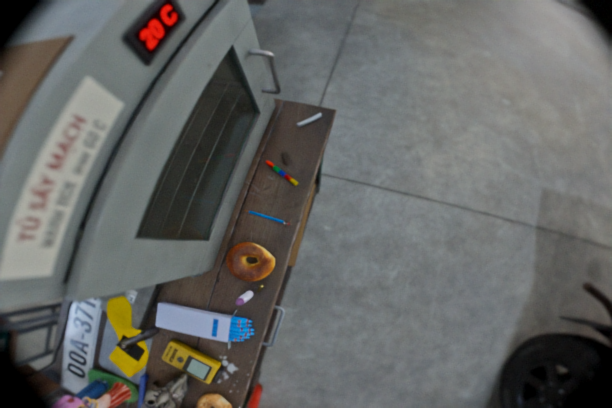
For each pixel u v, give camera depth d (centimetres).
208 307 51.1
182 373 46.6
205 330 47.2
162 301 50.6
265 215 54.8
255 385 106.8
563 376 83.1
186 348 46.5
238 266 49.7
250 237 54.0
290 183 56.8
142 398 43.0
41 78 13.3
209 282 51.7
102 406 34.7
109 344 47.4
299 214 55.2
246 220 54.9
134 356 46.5
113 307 46.9
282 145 59.1
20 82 13.2
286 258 53.0
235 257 50.1
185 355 45.3
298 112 61.2
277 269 52.4
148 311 48.5
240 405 44.9
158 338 48.5
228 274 52.2
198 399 45.1
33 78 13.2
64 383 44.0
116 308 46.8
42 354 102.3
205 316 47.9
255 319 49.9
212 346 48.3
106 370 46.0
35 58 13.8
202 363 44.9
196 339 48.6
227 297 51.0
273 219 54.3
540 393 86.4
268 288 51.5
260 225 54.6
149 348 47.5
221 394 45.5
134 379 45.4
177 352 45.5
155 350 47.8
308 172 57.4
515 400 95.1
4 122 12.3
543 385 87.5
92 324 48.5
